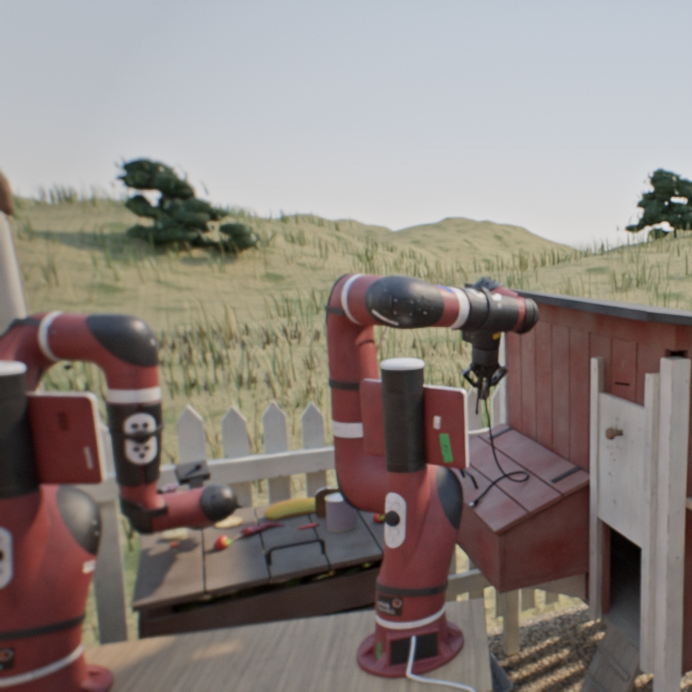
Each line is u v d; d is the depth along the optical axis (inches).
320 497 84.67
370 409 58.64
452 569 107.12
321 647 60.85
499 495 79.62
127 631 89.09
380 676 56.61
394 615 57.05
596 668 76.58
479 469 87.82
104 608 87.58
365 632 62.91
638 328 67.18
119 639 88.89
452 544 58.63
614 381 72.14
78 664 55.27
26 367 61.83
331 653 59.96
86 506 55.65
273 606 72.40
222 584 69.41
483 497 80.36
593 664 77.20
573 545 78.14
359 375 60.34
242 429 90.37
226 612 70.53
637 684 100.18
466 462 55.97
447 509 58.31
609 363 72.71
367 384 58.41
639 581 86.48
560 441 84.99
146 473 65.48
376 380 58.34
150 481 65.88
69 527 54.21
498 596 111.70
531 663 104.79
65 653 54.11
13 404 50.60
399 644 56.99
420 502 56.75
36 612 52.47
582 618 116.98
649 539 66.71
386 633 57.56
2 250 67.05
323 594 74.45
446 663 58.11
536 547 75.92
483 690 54.82
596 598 77.99
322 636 62.48
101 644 88.19
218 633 63.49
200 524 69.42
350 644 61.16
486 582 108.39
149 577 71.18
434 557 57.38
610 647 76.09
